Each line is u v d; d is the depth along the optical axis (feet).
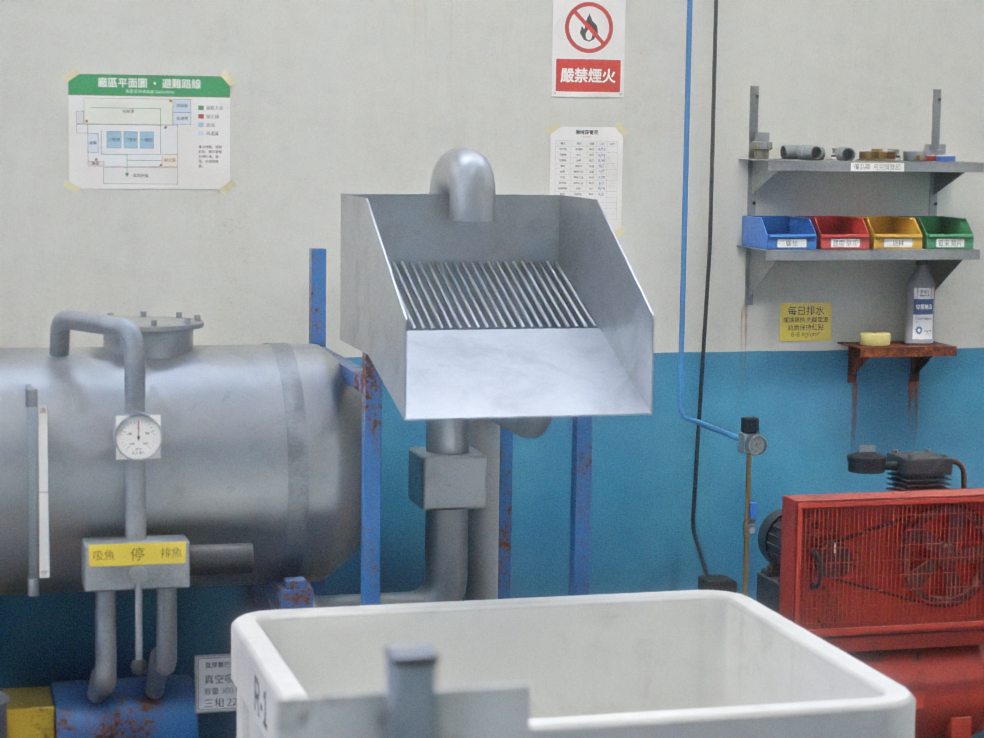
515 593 19.765
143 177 18.442
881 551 18.857
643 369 15.736
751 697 15.861
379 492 16.556
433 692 6.344
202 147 18.542
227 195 18.654
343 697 6.413
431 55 18.987
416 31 18.927
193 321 17.285
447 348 16.143
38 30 18.080
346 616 15.691
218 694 16.787
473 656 15.976
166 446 16.465
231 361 17.063
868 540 18.812
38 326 18.358
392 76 18.916
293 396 16.868
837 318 20.298
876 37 20.077
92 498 16.316
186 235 18.601
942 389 20.671
